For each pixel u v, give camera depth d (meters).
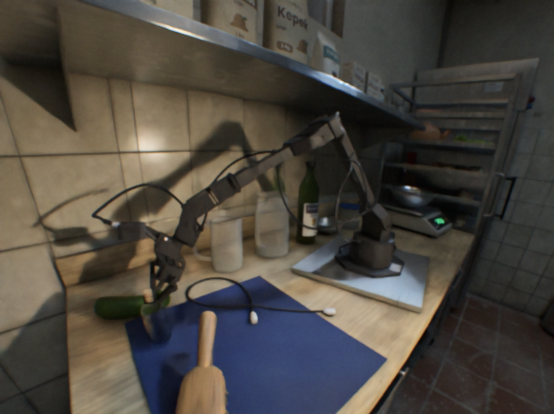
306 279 0.628
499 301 2.058
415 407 1.133
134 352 0.355
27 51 0.310
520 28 1.445
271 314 0.481
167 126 0.596
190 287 0.553
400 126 1.087
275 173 0.936
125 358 0.345
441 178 1.651
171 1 0.322
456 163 1.549
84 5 0.221
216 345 0.390
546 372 1.301
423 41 1.518
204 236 0.771
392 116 0.866
